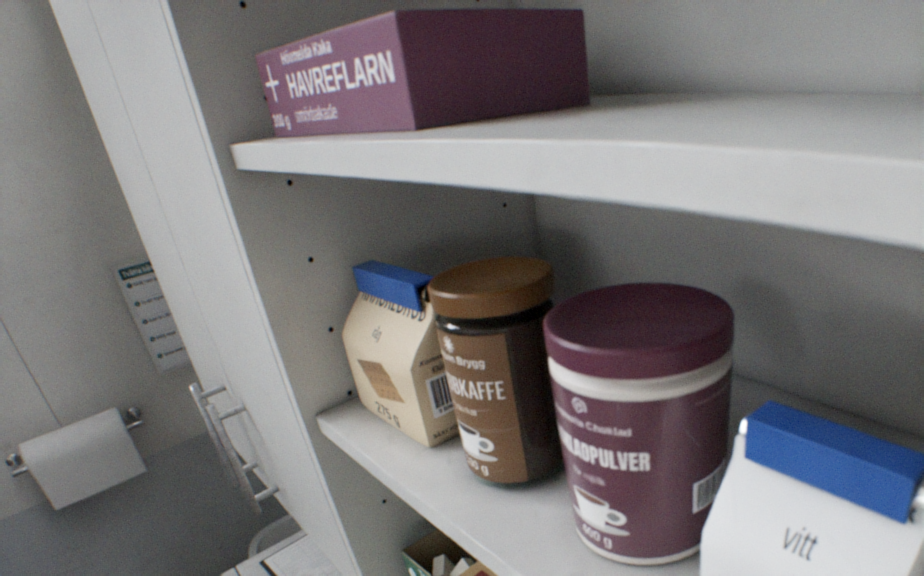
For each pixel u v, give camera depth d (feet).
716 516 0.925
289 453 2.116
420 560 2.118
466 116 1.035
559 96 1.169
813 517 0.840
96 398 4.634
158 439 5.087
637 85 1.620
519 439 1.324
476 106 1.042
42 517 4.570
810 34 1.251
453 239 1.939
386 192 1.722
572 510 1.245
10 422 4.237
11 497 4.372
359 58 0.996
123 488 4.979
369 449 1.590
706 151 0.506
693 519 1.123
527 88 1.108
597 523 1.141
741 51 1.376
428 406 1.510
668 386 0.962
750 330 1.716
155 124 1.690
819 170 0.445
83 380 4.527
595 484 1.087
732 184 0.503
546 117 0.978
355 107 1.070
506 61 1.056
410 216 1.803
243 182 1.435
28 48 3.661
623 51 1.601
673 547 1.138
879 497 0.762
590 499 1.118
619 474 1.048
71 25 2.105
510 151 0.679
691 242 1.729
